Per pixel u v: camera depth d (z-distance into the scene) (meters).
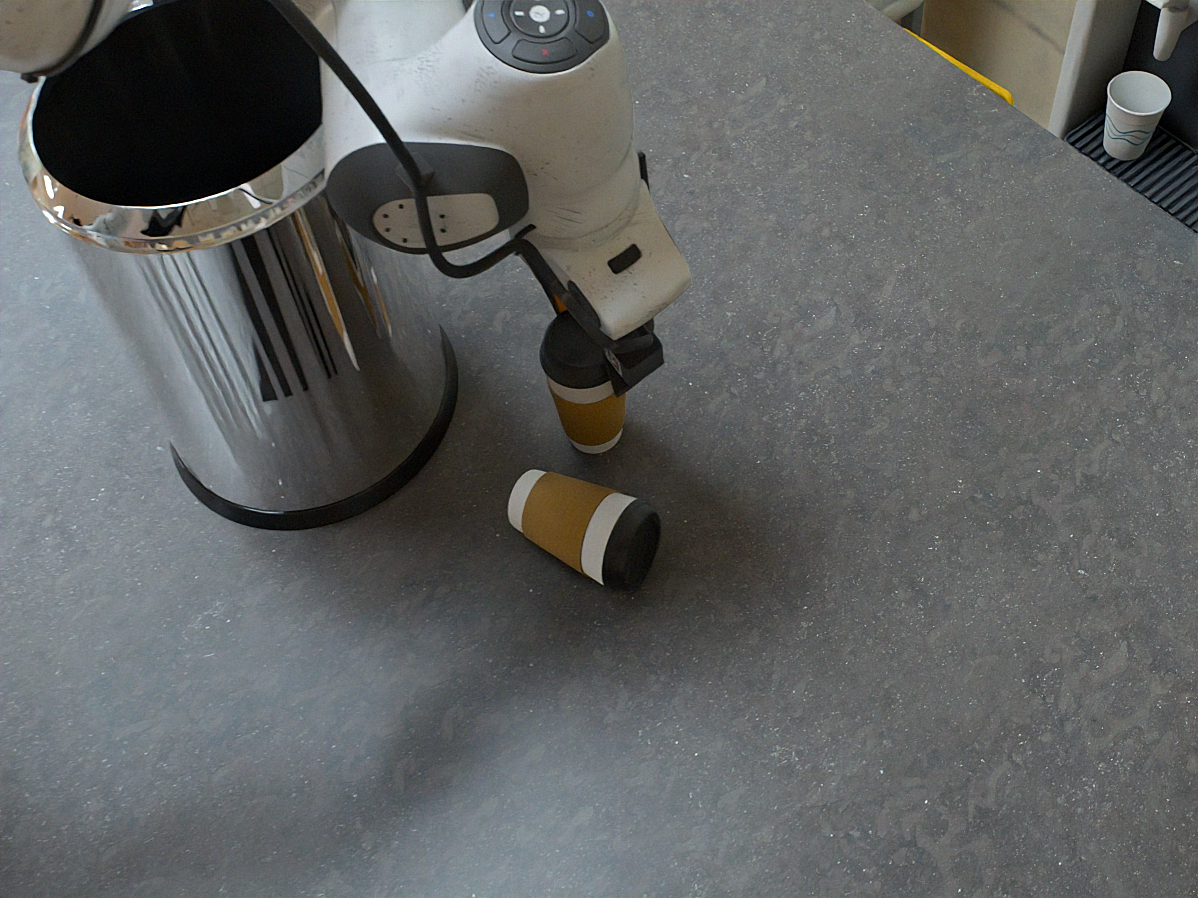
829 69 1.264
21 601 0.998
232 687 0.944
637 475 1.020
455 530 1.004
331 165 0.718
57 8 0.573
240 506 1.013
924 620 0.933
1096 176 1.159
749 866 0.845
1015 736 0.880
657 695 0.916
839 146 1.204
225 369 0.876
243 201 0.785
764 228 1.154
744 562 0.970
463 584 0.977
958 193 1.160
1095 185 1.154
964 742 0.881
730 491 1.005
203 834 0.885
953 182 1.168
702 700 0.911
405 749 0.908
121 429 1.083
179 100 0.963
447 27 0.741
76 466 1.065
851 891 0.832
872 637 0.928
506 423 1.057
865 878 0.836
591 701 0.917
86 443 1.078
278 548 1.007
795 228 1.152
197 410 0.918
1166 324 1.063
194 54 0.944
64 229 0.807
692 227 1.162
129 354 0.906
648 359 0.881
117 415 1.092
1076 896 0.820
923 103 1.228
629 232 0.797
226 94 0.974
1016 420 1.022
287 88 0.970
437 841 0.870
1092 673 0.901
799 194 1.174
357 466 0.989
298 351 0.881
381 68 0.715
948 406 1.034
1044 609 0.931
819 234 1.146
